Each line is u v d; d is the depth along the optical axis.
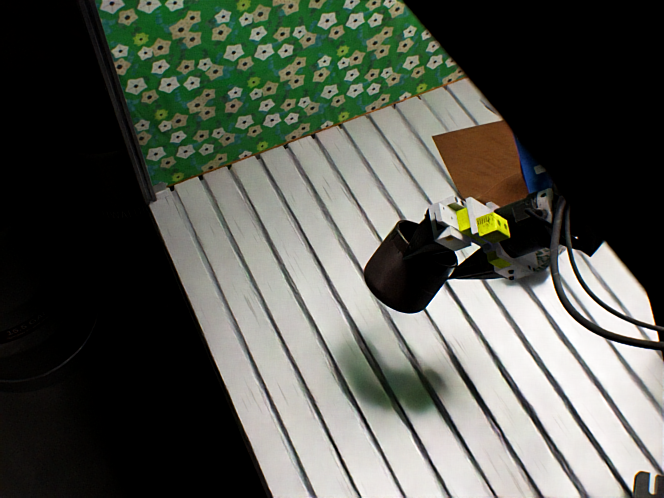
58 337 1.912
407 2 0.104
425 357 1.089
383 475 0.998
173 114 1.189
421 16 0.102
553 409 1.029
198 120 1.219
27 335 1.833
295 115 1.295
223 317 1.152
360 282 1.168
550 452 0.996
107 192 1.789
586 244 0.805
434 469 1.004
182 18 1.066
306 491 1.006
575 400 1.034
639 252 0.076
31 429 1.961
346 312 1.151
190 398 1.977
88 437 1.937
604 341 1.092
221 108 1.219
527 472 0.985
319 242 1.215
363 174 1.286
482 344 1.106
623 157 0.079
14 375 1.946
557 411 1.027
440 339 1.116
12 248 1.631
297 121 1.308
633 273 0.078
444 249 0.861
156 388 2.000
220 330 1.140
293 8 1.128
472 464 1.008
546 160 0.086
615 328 1.089
